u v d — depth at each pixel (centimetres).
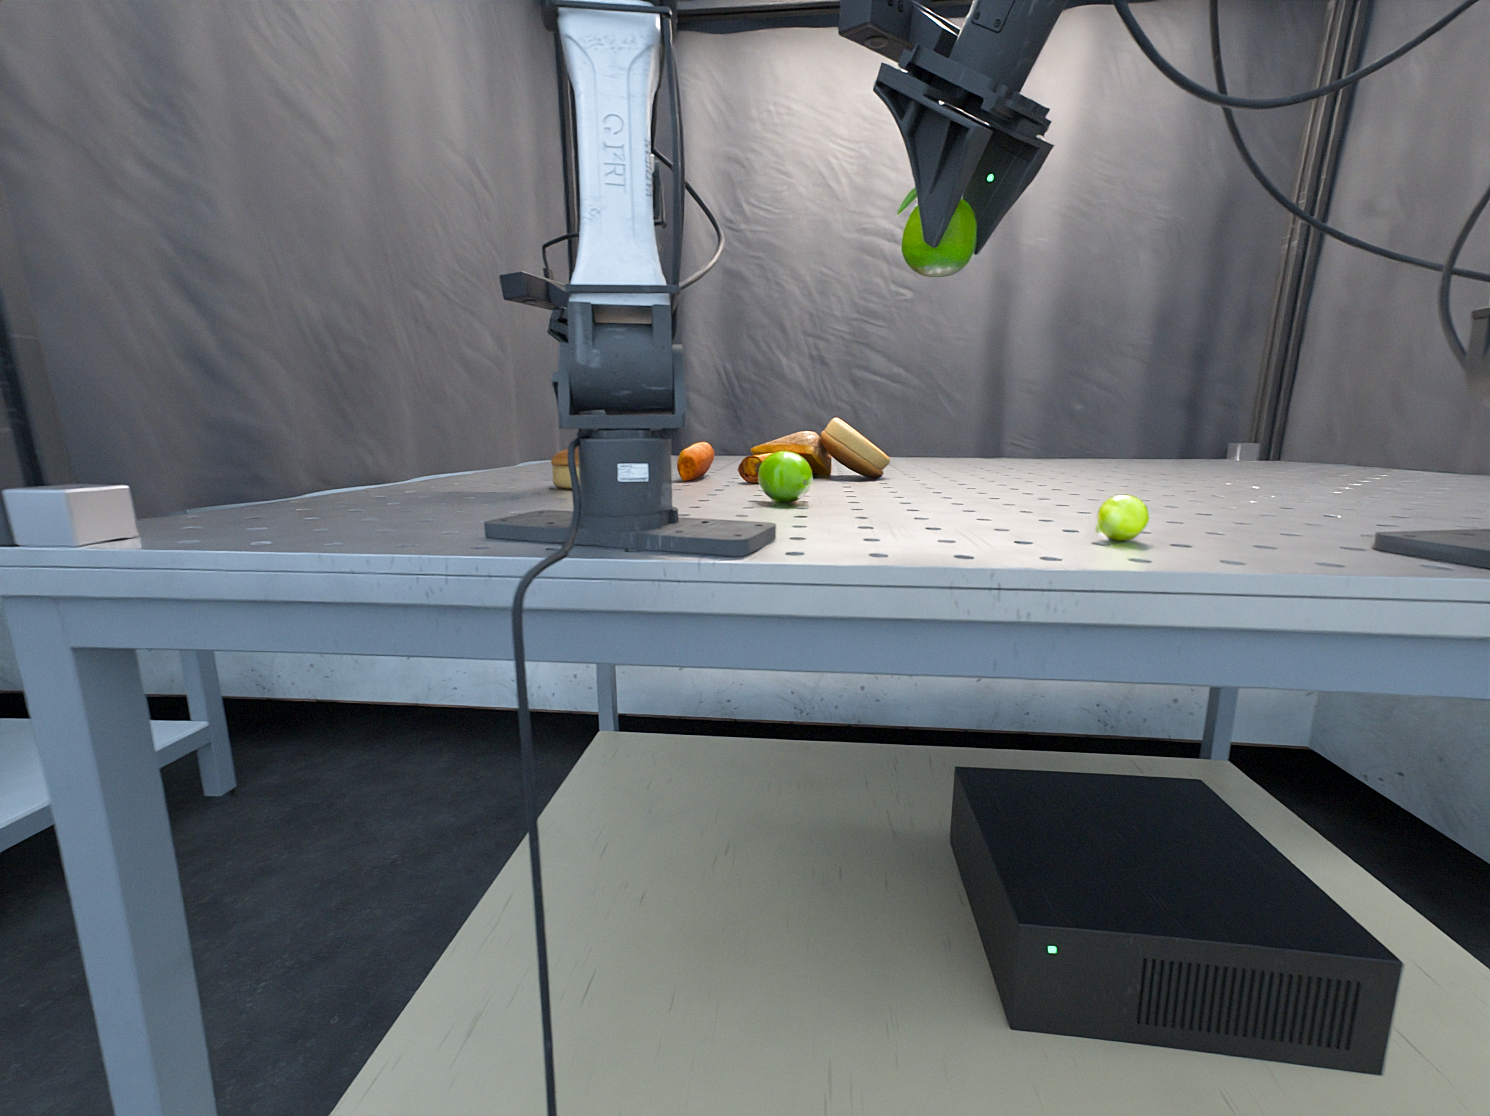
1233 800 128.6
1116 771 138.6
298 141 67.7
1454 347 43.0
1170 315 132.4
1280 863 88.5
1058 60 126.0
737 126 133.7
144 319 52.7
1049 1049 77.7
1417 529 47.0
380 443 79.1
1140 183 128.7
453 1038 79.0
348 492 70.7
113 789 45.0
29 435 41.0
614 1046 77.7
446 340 94.6
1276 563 35.6
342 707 220.2
